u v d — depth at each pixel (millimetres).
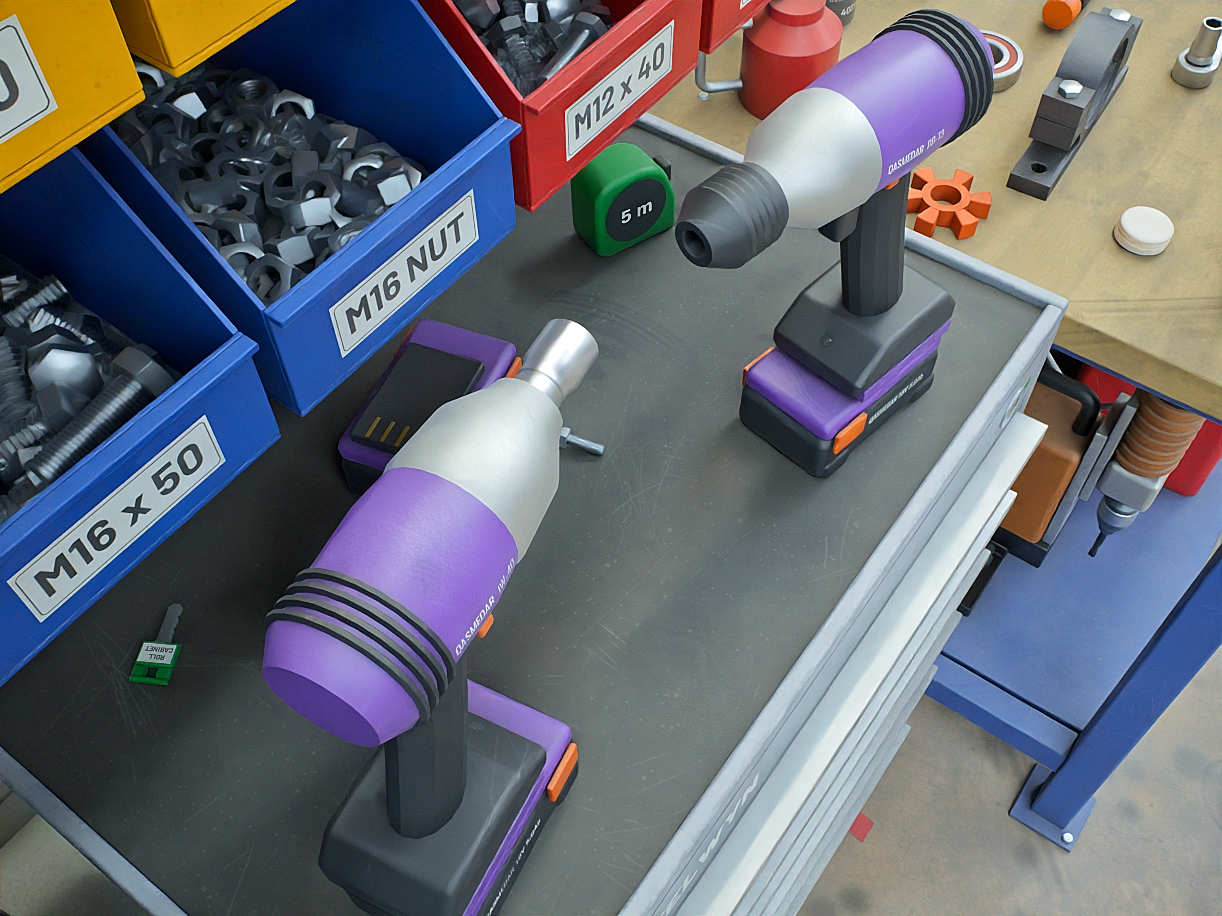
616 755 658
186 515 485
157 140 580
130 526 458
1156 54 1165
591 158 616
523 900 612
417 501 423
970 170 1067
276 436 509
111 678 691
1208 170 1062
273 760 659
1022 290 857
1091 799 1628
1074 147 1059
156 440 447
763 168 548
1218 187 1048
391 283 522
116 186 468
